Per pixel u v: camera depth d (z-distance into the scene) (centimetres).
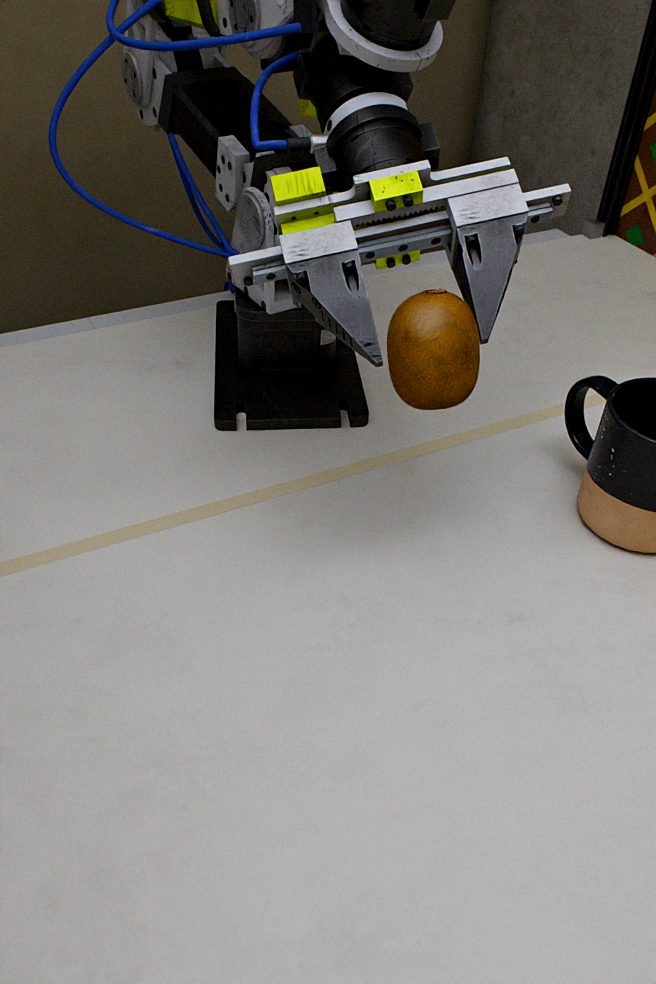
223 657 48.2
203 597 51.8
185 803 41.1
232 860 38.9
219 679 47.0
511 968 35.7
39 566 53.4
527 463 63.8
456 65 128.9
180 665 47.7
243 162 61.8
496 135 132.9
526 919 37.3
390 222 47.0
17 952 35.5
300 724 44.9
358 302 45.3
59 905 37.1
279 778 42.3
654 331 81.1
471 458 64.0
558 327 81.1
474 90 133.0
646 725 45.6
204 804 41.1
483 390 71.7
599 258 94.3
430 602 52.1
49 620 49.9
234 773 42.5
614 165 94.6
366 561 54.8
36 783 41.6
